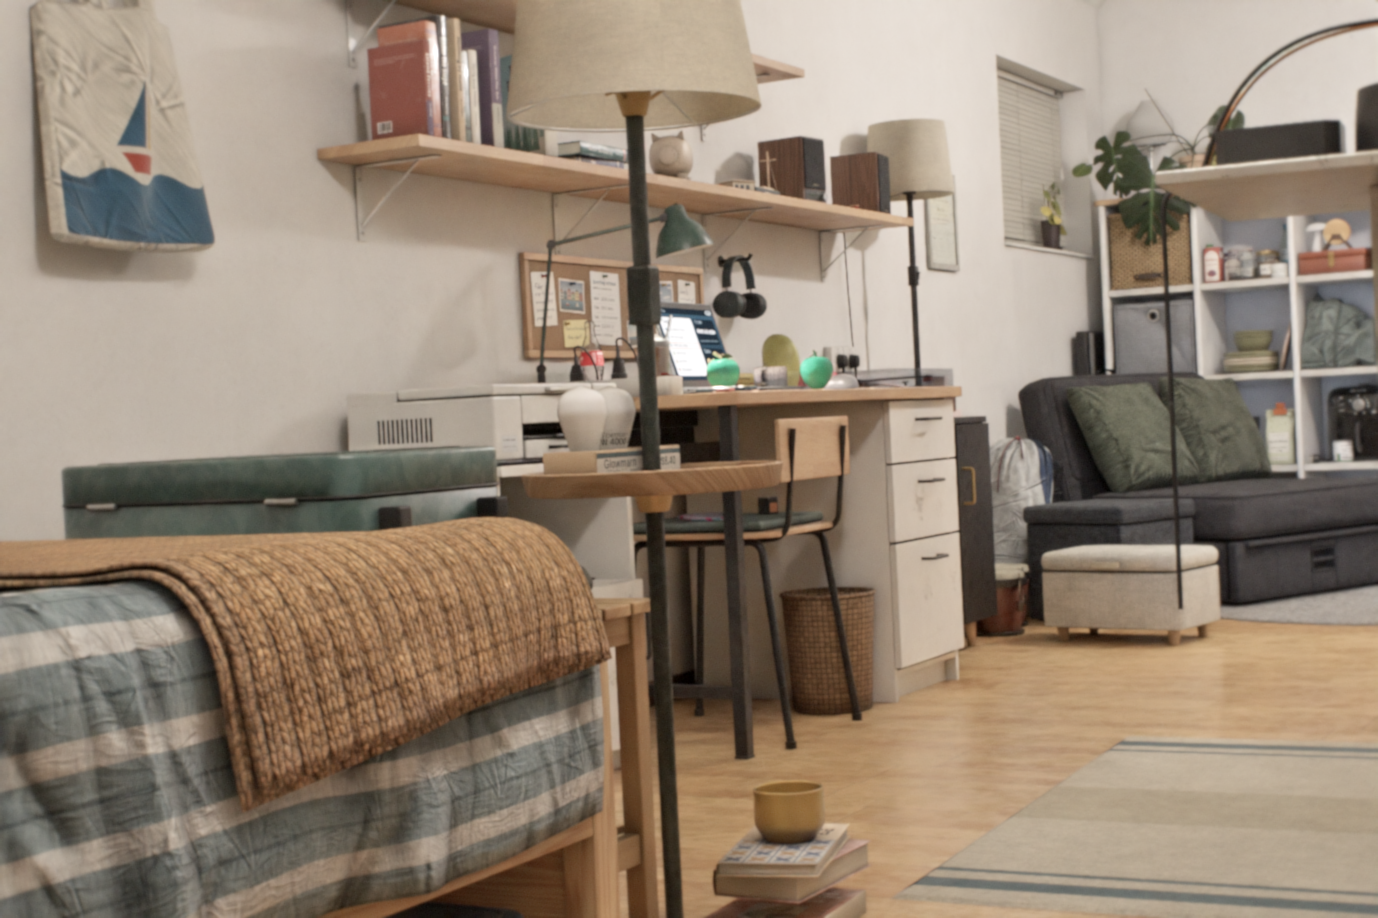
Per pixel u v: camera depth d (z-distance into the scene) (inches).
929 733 162.12
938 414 189.45
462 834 72.33
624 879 115.43
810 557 183.78
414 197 156.52
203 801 61.26
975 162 265.89
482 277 164.32
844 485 181.73
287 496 95.98
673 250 166.55
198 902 59.79
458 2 155.56
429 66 143.69
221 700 62.18
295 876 64.16
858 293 230.89
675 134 193.87
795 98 217.83
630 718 101.88
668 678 90.21
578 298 176.33
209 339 135.64
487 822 73.55
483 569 73.90
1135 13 313.13
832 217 207.58
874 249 235.38
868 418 180.23
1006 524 246.87
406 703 67.79
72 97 121.77
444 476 100.91
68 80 121.71
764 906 102.39
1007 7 279.04
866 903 106.94
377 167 151.72
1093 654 207.58
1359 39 296.39
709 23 85.86
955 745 155.71
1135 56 313.43
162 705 59.73
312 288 145.31
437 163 151.16
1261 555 245.25
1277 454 290.69
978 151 267.03
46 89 121.11
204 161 135.79
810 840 102.26
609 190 171.31
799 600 174.85
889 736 161.62
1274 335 303.74
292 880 64.05
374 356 151.41
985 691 184.48
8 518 119.85
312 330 145.15
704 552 176.36
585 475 84.97
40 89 121.59
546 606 76.98
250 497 97.16
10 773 54.68
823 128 223.95
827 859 100.48
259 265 140.34
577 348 175.99
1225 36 306.26
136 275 129.83
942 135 227.85
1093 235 310.33
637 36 84.42
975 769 144.95
